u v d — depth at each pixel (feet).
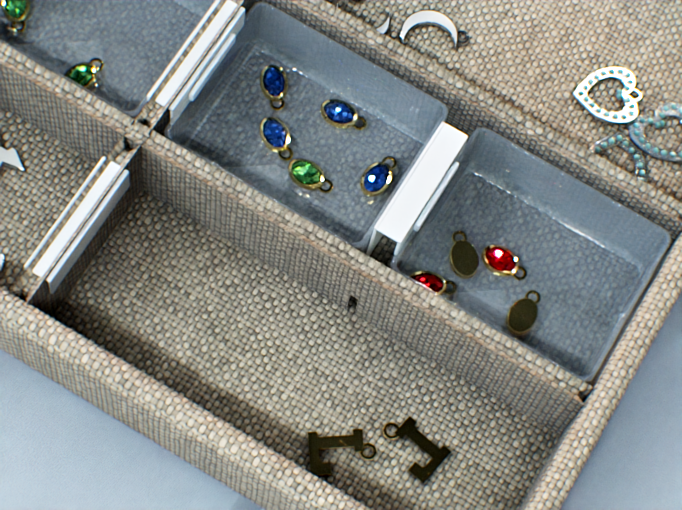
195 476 1.303
